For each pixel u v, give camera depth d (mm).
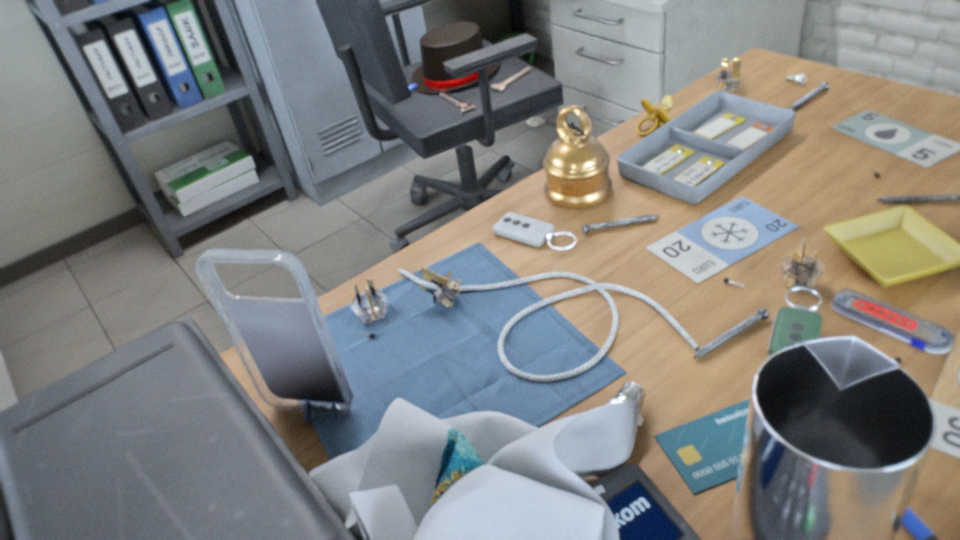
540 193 807
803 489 351
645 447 523
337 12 1819
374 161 2722
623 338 612
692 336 603
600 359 596
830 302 611
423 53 2043
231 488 333
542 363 601
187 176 2561
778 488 365
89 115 2434
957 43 1996
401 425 474
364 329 666
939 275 618
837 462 441
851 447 426
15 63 2281
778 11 2161
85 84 2108
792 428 436
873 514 349
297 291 2273
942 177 725
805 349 394
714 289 644
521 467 426
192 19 2246
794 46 2308
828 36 2276
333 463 513
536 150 2759
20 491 351
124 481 346
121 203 2673
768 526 389
